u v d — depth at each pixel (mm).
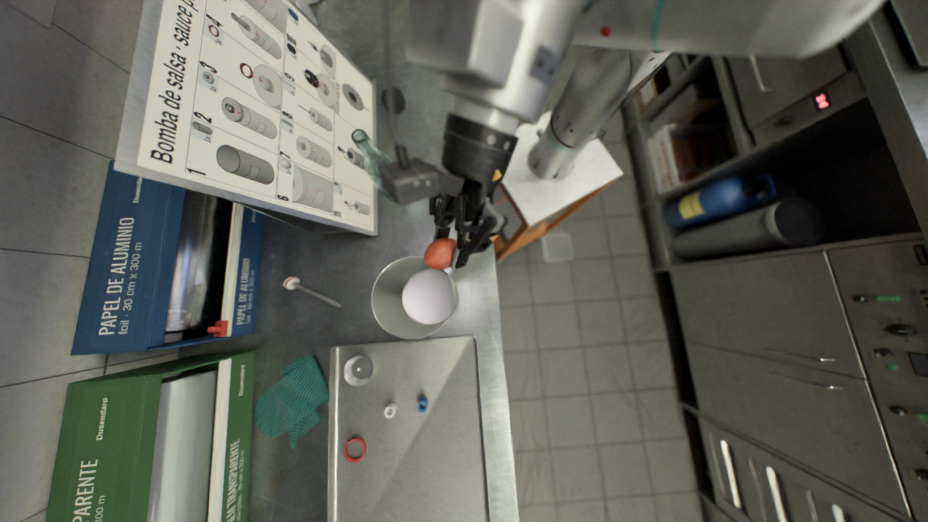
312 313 465
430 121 534
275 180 329
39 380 308
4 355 286
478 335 459
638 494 1210
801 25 110
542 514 1196
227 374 399
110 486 295
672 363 1313
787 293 796
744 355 936
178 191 370
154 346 339
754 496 944
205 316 408
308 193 370
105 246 345
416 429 430
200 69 273
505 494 416
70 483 296
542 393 1287
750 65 858
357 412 435
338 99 449
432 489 415
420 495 414
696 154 1291
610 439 1251
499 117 169
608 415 1270
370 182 497
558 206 637
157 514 328
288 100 361
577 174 652
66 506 292
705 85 1094
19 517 288
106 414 309
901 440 602
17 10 312
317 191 385
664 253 1274
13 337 293
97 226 350
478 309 467
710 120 1390
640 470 1228
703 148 1308
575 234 1432
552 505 1202
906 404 591
